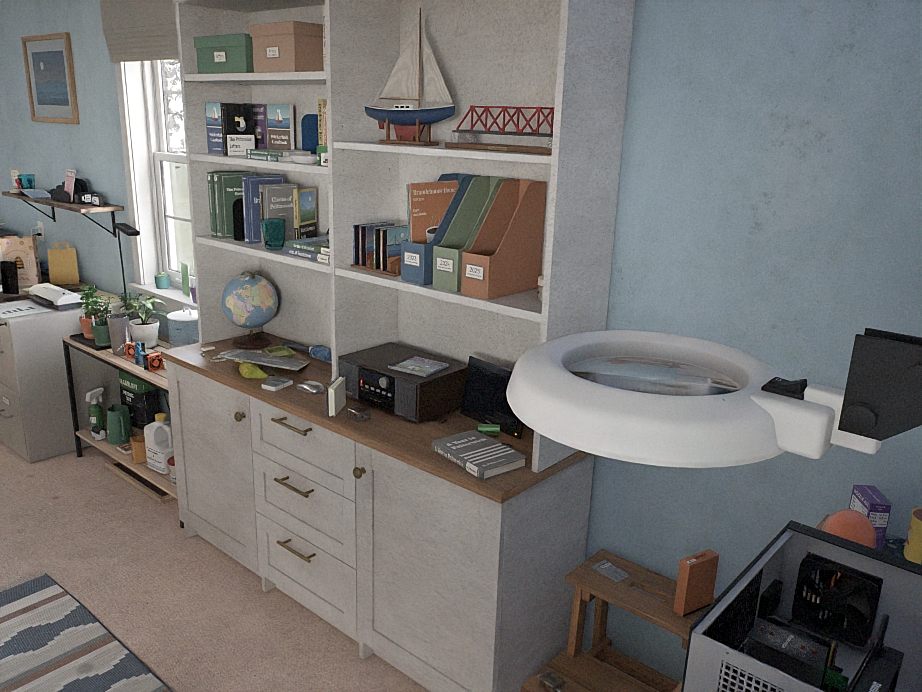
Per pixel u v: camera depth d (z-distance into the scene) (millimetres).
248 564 2791
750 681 1005
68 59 3842
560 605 2243
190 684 2329
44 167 4348
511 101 2137
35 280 4105
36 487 3494
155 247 3837
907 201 1576
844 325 1704
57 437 3789
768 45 1691
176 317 3097
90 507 3336
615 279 2063
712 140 1815
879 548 1624
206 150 2818
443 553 2080
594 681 2038
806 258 1729
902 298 1617
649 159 1929
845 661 1249
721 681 1033
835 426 390
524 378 441
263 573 2732
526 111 2111
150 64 3605
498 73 2147
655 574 2086
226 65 2579
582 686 2025
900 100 1548
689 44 1805
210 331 2994
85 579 2828
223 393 2664
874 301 1654
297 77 2297
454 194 2169
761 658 1075
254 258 3074
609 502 2224
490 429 2189
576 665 2095
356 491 2270
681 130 1860
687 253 1913
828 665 1187
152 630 2564
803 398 396
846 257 1673
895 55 1538
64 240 4369
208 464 2855
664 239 1946
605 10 1765
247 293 2849
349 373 2413
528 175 2150
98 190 3964
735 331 1872
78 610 2645
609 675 2061
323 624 2621
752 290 1824
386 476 2175
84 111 3890
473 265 2003
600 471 2223
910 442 1663
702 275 1899
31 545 3035
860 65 1582
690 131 1846
